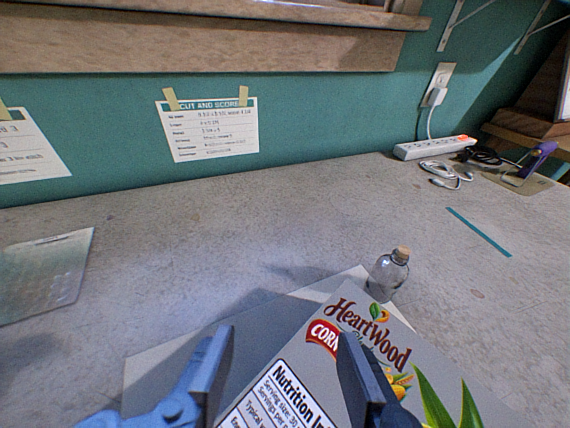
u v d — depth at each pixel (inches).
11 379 8.70
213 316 10.96
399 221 17.24
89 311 10.83
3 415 7.92
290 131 21.65
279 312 11.26
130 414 8.10
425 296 12.42
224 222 16.11
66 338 9.89
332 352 7.57
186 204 17.43
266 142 21.43
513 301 12.48
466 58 24.10
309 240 15.20
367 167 23.76
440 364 7.46
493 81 28.02
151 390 8.65
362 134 25.39
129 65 13.82
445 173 23.09
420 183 21.80
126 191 18.30
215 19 13.97
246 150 21.12
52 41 12.04
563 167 59.81
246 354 9.76
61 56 12.51
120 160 17.58
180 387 2.97
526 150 44.42
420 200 19.57
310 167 23.09
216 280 12.49
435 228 16.84
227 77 16.73
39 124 14.41
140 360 9.38
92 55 12.94
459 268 14.05
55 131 14.94
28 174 15.86
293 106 20.15
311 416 6.30
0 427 7.70
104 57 13.18
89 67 13.21
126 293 11.63
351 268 13.57
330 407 6.47
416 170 23.84
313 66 18.03
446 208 18.83
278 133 21.30
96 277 12.23
